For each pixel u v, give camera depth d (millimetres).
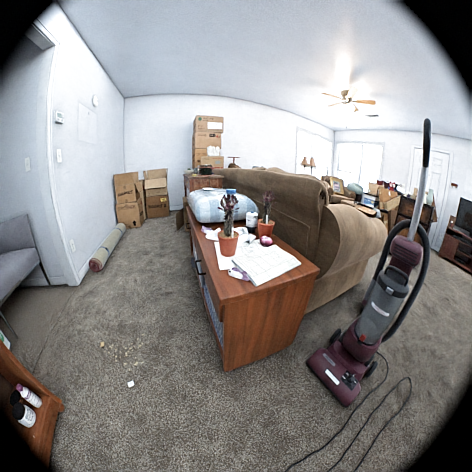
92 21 449
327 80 1690
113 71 1365
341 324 872
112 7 418
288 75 1863
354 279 1057
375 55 754
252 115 3317
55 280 1014
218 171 2004
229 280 520
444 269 1127
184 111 2843
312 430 373
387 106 1592
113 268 1424
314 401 490
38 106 481
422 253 305
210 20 878
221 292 468
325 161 4496
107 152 1919
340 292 1011
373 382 467
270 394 562
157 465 254
